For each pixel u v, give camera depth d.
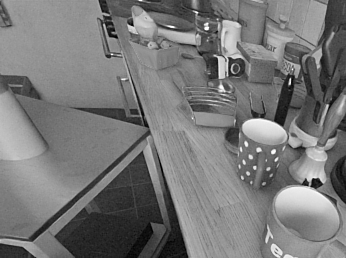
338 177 0.401
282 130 0.342
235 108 0.519
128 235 0.927
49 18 1.487
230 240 0.279
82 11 1.527
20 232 0.409
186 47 0.786
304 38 0.818
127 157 0.623
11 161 0.510
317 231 0.268
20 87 1.621
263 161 0.287
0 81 0.442
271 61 0.682
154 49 0.576
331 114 0.323
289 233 0.195
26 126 0.499
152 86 0.529
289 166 0.419
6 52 1.507
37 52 1.566
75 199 0.482
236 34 0.772
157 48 0.583
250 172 0.336
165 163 0.355
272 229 0.217
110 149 0.600
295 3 0.825
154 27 0.571
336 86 0.308
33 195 0.463
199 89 0.581
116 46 1.711
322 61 0.298
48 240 0.445
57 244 0.467
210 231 0.282
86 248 0.862
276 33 0.774
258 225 0.305
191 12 1.188
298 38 0.843
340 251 0.209
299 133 0.475
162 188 0.885
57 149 0.561
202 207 0.307
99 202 1.291
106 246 0.880
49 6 1.454
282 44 0.799
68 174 0.516
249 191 0.351
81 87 1.789
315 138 0.462
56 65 1.648
